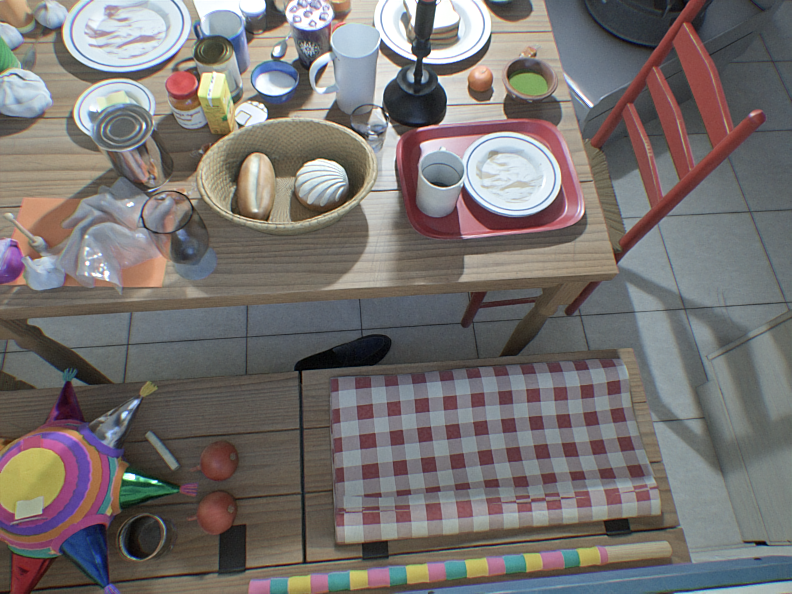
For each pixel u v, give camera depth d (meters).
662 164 2.064
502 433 1.171
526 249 1.027
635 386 1.236
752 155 2.102
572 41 1.817
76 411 1.065
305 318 1.752
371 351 1.679
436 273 0.998
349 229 1.025
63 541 0.924
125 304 0.956
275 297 0.983
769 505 1.440
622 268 1.880
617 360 1.234
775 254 1.933
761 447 1.456
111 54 1.157
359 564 1.067
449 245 1.022
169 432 1.147
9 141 1.065
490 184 1.064
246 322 1.736
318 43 1.099
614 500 1.103
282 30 1.215
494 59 1.212
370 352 1.677
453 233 1.027
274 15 1.232
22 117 1.088
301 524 1.090
